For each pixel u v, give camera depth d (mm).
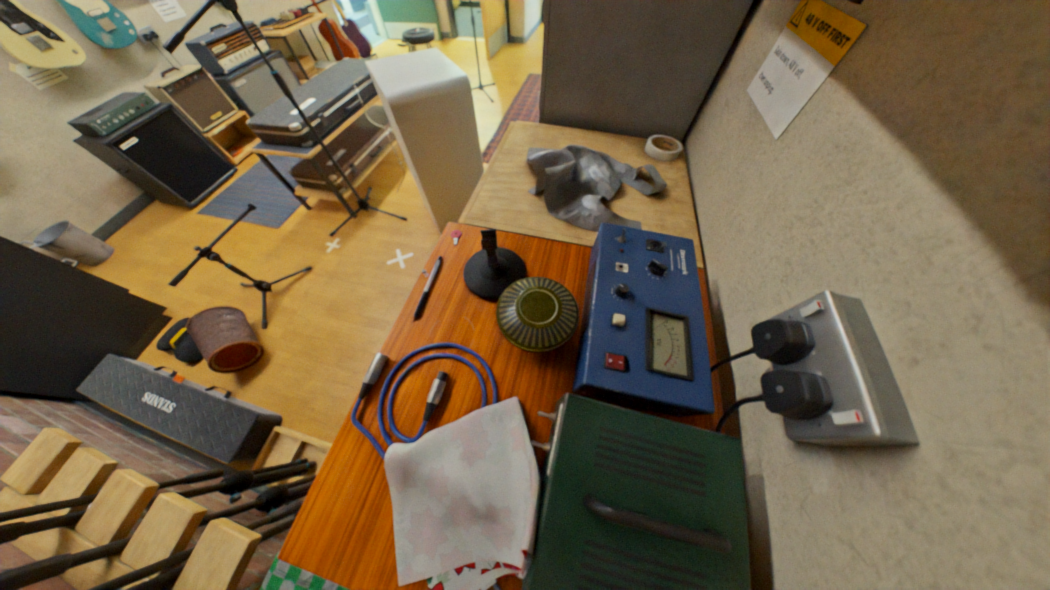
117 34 1479
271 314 1434
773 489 278
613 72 634
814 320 241
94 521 430
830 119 292
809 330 241
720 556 214
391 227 1778
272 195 1960
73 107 1452
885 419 176
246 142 2304
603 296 365
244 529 456
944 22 180
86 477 466
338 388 1233
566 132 748
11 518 355
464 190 1438
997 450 128
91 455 489
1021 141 136
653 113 692
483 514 274
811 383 217
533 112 2616
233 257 1648
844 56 279
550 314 351
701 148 639
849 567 189
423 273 470
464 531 283
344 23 2924
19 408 844
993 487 126
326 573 275
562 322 349
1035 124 130
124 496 455
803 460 254
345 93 1542
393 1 3506
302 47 2796
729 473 246
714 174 555
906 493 168
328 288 1524
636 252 406
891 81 224
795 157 341
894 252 209
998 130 147
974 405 143
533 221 558
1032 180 130
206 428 998
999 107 147
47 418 867
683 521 228
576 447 260
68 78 1400
